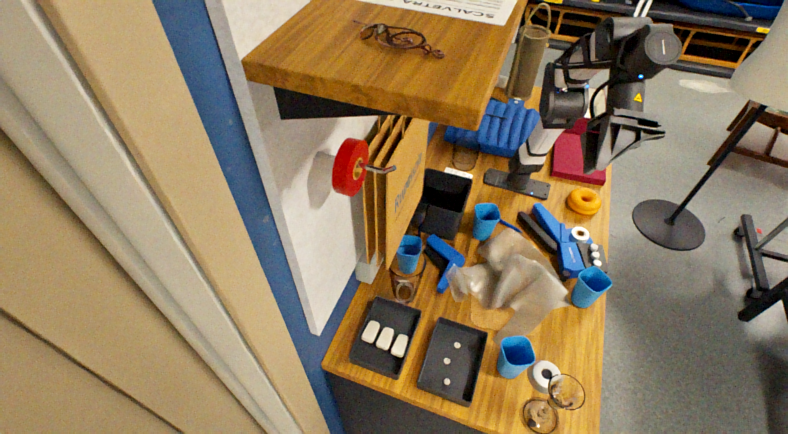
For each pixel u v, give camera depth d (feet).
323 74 1.172
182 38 1.093
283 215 1.772
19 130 1.033
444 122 1.129
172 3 1.035
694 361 6.106
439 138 4.816
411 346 3.190
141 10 0.911
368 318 3.295
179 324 1.867
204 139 1.210
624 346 6.257
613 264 7.218
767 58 5.293
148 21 0.935
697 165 8.852
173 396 2.091
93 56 0.840
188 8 1.085
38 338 1.375
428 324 3.307
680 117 9.949
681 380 5.928
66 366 1.506
